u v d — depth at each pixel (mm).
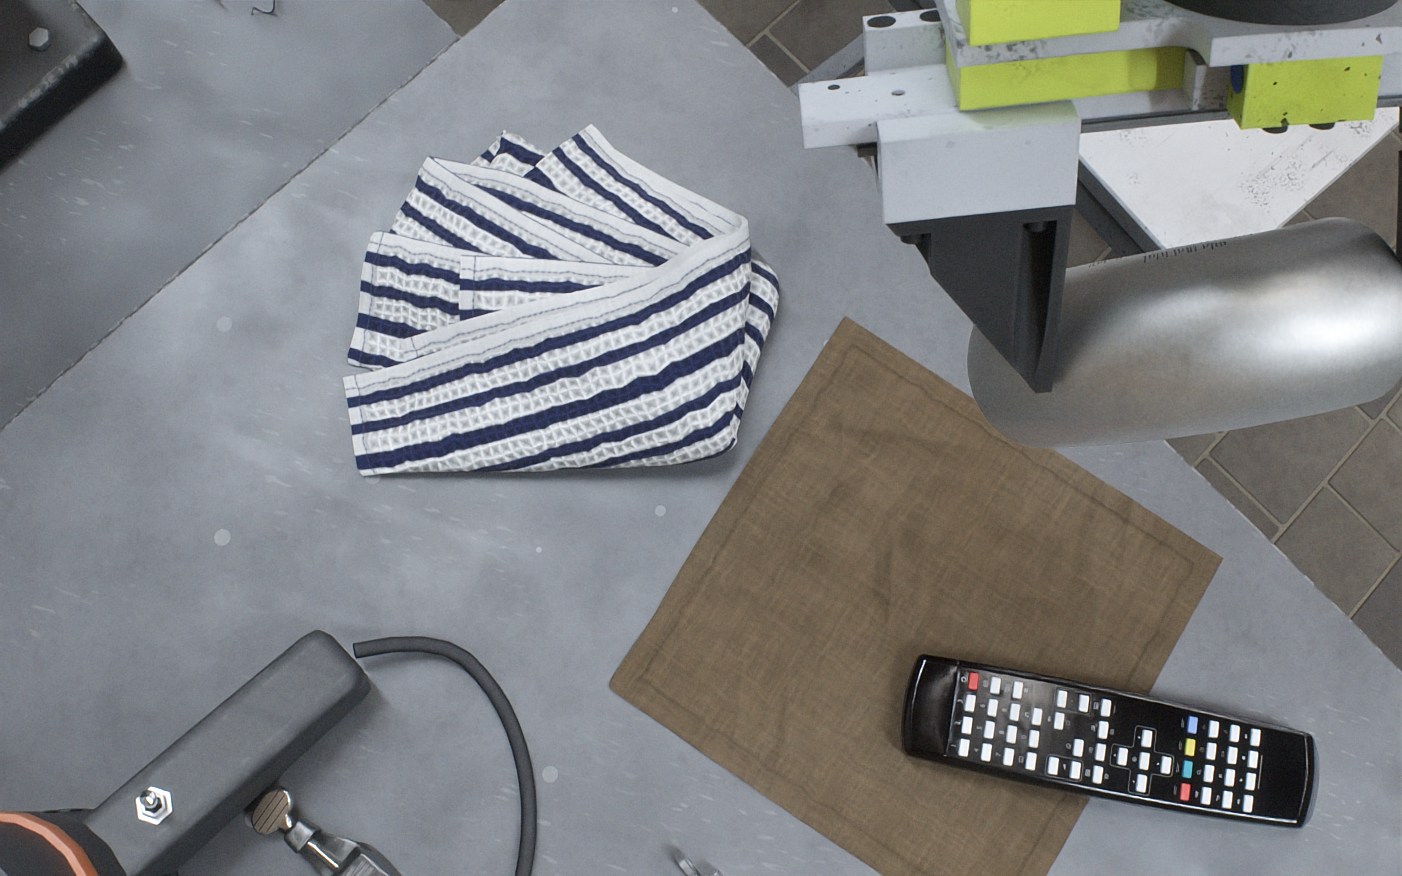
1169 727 590
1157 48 278
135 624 605
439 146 665
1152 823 602
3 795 584
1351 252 317
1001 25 262
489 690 597
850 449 636
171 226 734
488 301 609
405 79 760
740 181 667
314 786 592
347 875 559
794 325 651
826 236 662
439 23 769
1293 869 600
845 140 294
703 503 628
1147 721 591
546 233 621
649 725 604
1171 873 597
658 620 614
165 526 616
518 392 606
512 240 619
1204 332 318
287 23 765
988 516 631
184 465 623
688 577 619
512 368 605
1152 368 324
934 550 626
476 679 598
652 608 616
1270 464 1561
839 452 636
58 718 594
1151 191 651
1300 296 313
